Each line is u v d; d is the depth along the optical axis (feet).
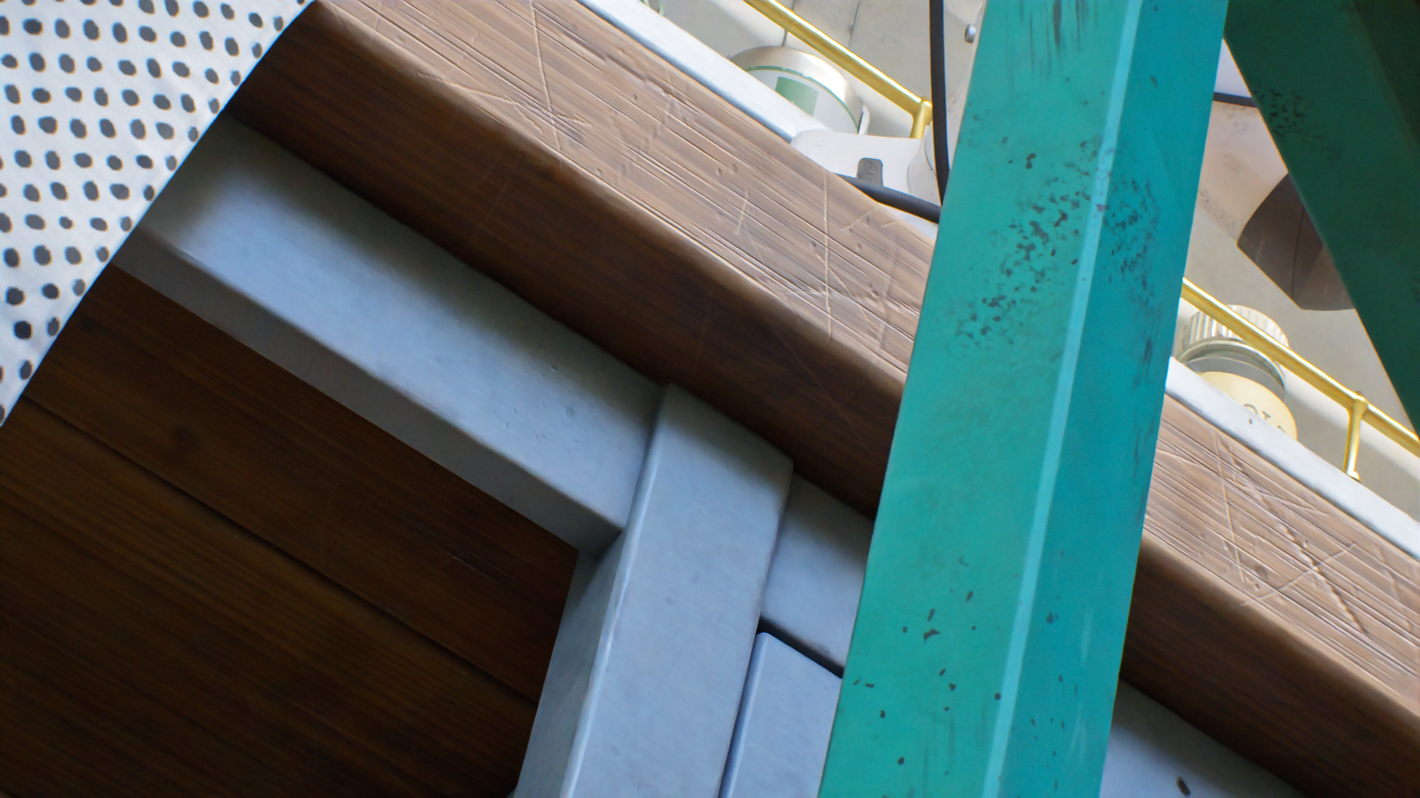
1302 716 2.868
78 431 3.066
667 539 2.691
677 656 2.653
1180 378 4.863
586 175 2.621
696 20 5.426
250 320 2.625
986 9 1.821
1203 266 5.786
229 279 2.601
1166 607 2.808
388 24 2.581
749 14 5.488
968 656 1.567
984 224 1.726
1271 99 2.131
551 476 2.679
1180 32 1.805
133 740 3.440
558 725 2.640
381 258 2.678
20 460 3.115
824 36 4.786
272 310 2.611
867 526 2.819
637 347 2.744
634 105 2.671
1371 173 2.155
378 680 3.228
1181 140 1.789
